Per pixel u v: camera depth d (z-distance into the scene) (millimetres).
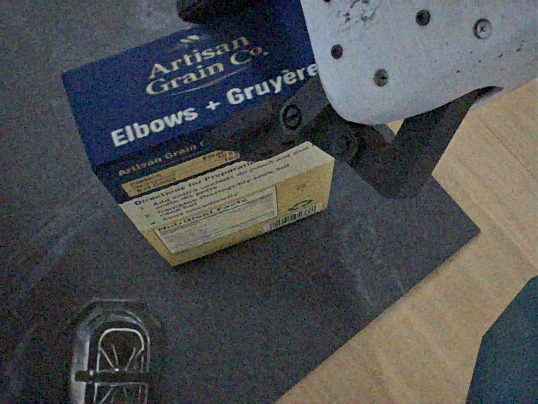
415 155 263
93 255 516
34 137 537
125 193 346
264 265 513
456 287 510
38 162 532
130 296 509
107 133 314
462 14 228
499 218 1451
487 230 519
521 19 218
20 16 559
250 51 323
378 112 252
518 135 1490
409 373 497
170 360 499
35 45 553
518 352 242
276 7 328
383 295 507
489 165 1476
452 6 230
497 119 1498
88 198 525
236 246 516
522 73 244
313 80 283
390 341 502
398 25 242
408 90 242
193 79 320
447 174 529
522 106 1504
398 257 513
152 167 329
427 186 524
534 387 223
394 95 245
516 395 229
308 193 458
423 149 261
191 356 499
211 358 499
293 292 508
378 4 246
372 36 248
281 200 447
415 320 505
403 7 240
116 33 555
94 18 558
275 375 495
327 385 496
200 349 500
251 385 494
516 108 1503
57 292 510
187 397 493
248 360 498
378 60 247
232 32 325
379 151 273
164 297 508
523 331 247
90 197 526
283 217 491
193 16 329
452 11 230
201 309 506
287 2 328
